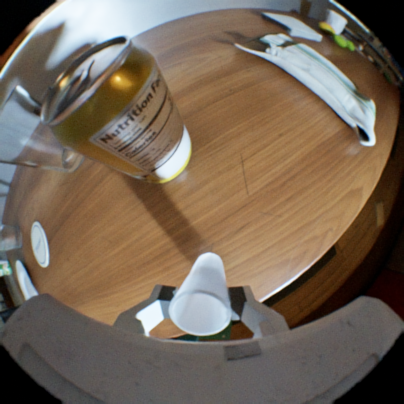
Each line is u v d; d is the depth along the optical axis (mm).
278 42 145
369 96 111
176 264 144
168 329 139
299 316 774
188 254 143
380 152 110
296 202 133
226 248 139
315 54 130
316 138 133
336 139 128
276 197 136
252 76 149
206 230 143
